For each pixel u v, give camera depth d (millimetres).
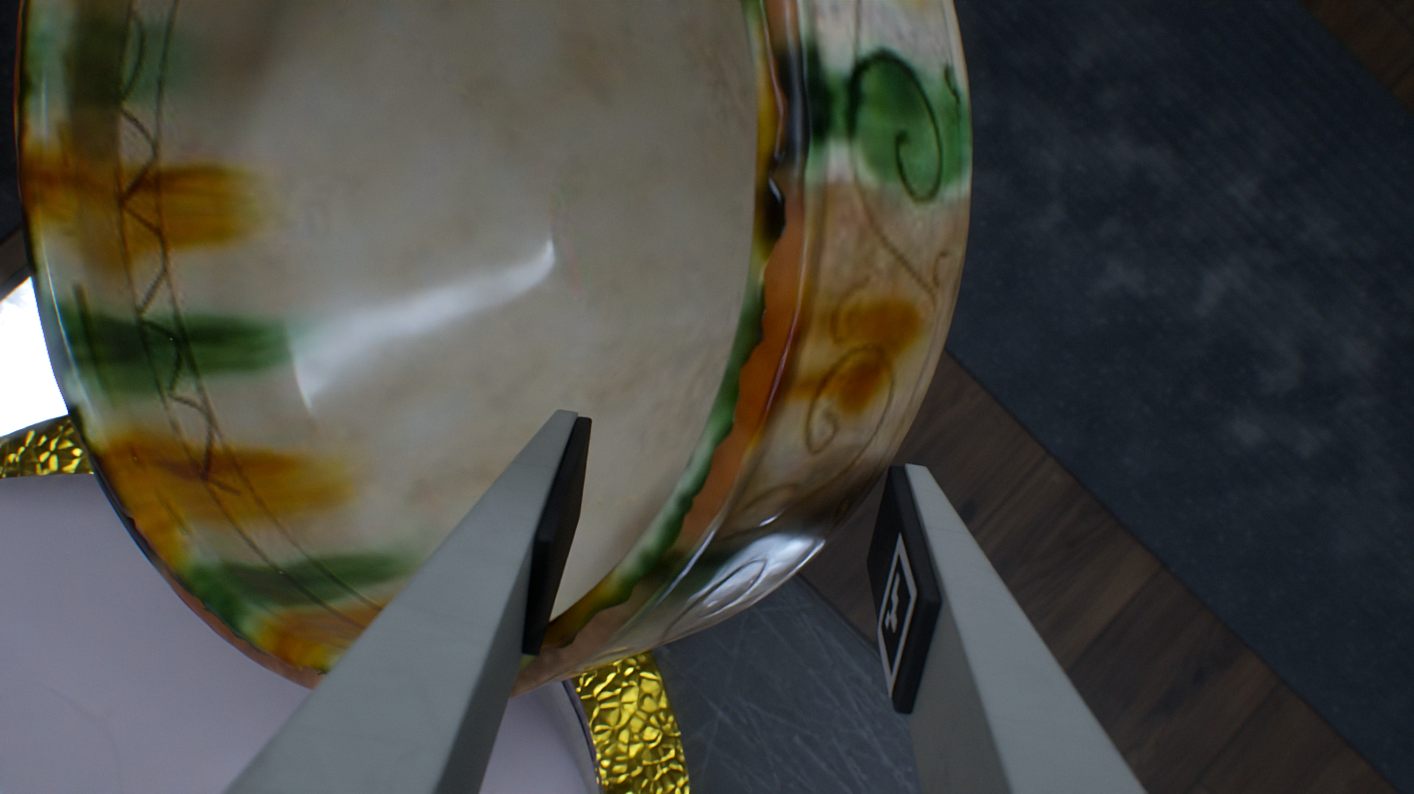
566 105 204
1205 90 1340
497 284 212
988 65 1311
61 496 210
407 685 92
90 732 208
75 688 208
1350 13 1373
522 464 132
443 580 107
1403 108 1370
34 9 170
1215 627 1307
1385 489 1337
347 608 172
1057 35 1324
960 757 106
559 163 209
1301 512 1323
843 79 113
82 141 180
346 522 195
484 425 204
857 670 340
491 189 211
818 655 339
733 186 191
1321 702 1312
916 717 124
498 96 205
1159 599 1301
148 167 191
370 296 211
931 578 123
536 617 123
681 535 119
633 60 195
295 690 212
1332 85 1360
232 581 166
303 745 84
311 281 210
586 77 200
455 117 207
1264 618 1310
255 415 199
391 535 196
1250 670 1309
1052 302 1304
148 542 169
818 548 150
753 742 335
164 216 194
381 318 210
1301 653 1313
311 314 209
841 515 145
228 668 211
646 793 317
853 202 115
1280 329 1335
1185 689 1298
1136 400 1308
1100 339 1307
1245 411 1322
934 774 114
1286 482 1324
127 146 187
